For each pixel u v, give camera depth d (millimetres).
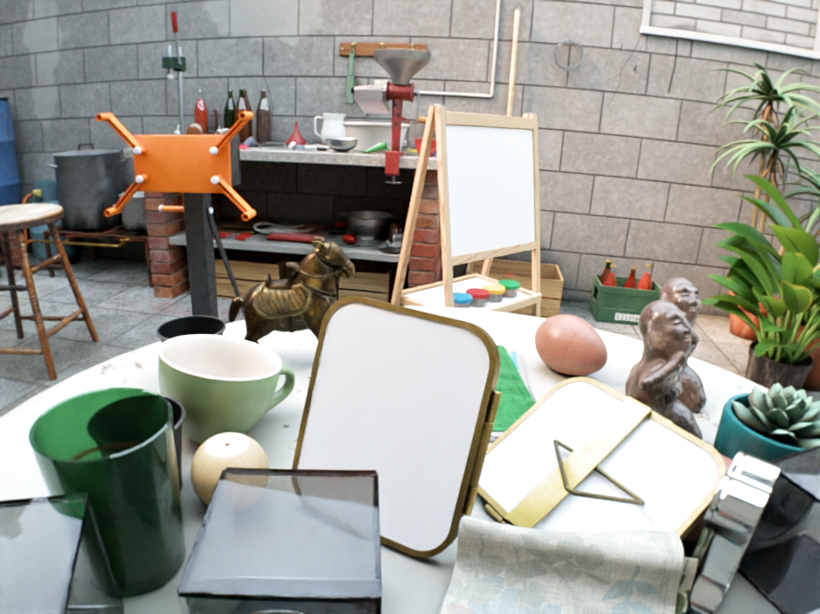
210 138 1474
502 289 1966
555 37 2616
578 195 2874
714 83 2556
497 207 1860
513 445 370
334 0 2718
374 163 2307
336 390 331
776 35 2411
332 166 3035
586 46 2609
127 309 2629
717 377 549
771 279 2041
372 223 2734
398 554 307
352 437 324
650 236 2884
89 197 2911
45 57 3060
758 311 1969
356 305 329
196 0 2818
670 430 321
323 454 332
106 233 2960
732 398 368
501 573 279
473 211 1779
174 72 2980
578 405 370
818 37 2363
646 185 2795
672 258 2903
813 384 2074
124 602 255
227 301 2811
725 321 2891
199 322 495
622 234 2906
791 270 1748
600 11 2535
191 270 1691
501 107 2783
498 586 276
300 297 504
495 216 1859
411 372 310
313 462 335
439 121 1613
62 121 3195
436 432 301
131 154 2466
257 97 2962
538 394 502
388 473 312
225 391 359
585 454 332
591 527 300
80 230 2964
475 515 342
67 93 3123
